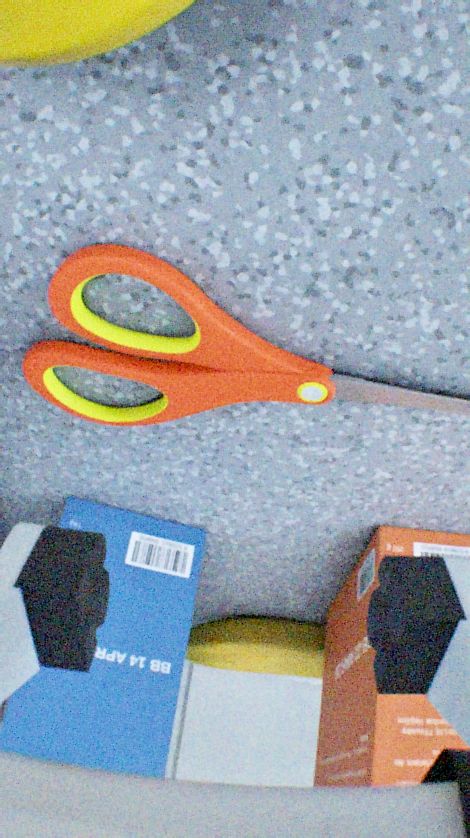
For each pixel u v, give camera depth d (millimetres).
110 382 195
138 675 224
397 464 212
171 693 222
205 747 434
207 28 99
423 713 197
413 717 196
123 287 160
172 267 150
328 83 106
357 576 276
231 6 94
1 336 182
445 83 101
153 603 244
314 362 173
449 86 101
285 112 113
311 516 251
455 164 116
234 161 124
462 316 151
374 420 193
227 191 131
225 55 103
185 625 242
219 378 175
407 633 74
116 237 146
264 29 98
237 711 461
